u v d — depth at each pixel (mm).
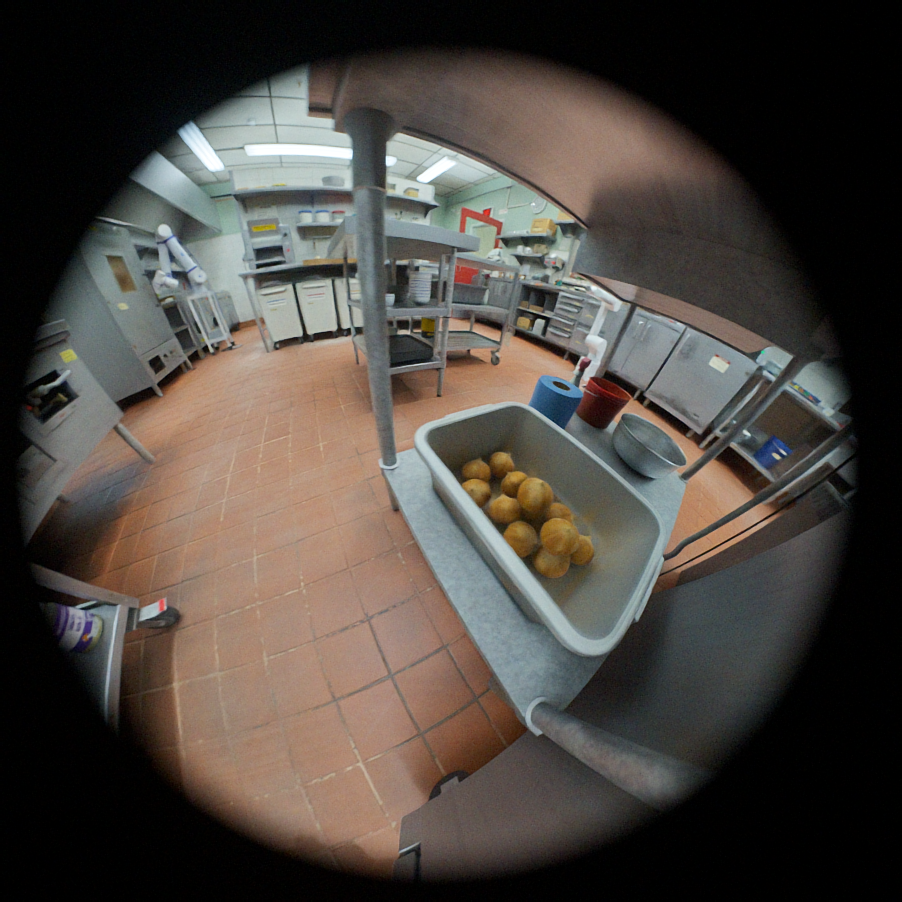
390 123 89
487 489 425
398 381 1401
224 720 214
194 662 276
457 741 276
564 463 453
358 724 285
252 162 1193
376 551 595
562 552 288
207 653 303
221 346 2329
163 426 910
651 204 148
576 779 101
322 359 1685
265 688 295
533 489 352
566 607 293
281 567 515
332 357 1723
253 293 3045
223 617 379
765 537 261
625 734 121
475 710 326
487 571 362
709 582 221
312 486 734
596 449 663
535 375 1777
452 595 328
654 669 180
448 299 850
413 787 200
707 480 983
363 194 144
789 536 187
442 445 455
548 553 335
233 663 311
